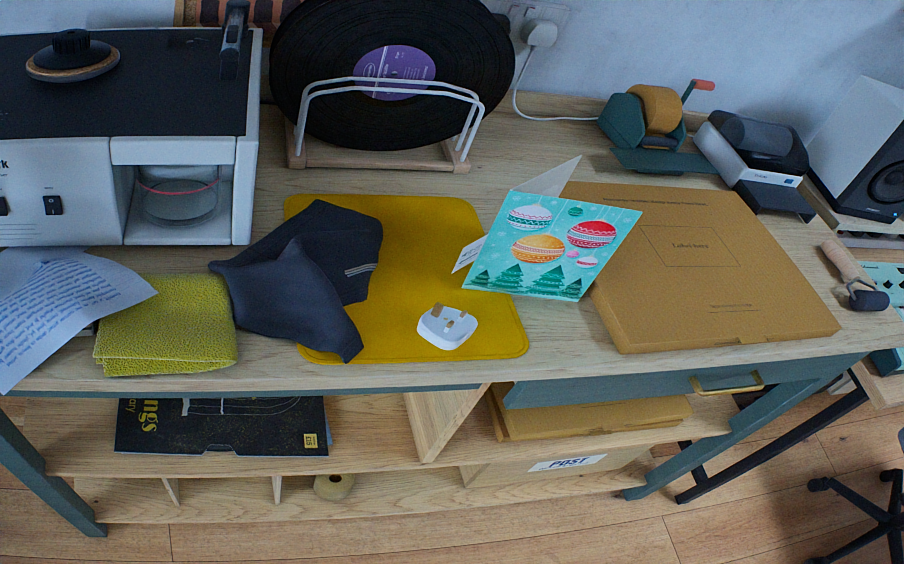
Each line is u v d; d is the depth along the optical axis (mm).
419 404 1025
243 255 723
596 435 1104
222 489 1245
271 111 959
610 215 651
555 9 924
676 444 1692
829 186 1141
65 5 781
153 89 638
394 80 805
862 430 1850
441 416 921
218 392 681
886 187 1080
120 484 1194
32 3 760
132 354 576
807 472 1688
